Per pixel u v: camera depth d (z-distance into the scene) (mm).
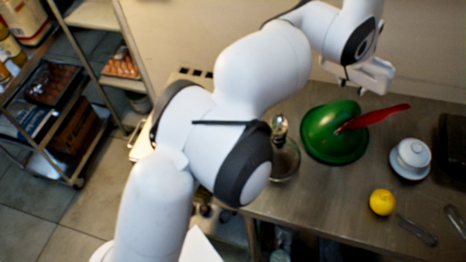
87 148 2252
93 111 2349
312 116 1155
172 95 486
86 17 1722
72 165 2185
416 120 1138
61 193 2252
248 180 424
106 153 2402
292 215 996
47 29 1821
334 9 686
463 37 1086
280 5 1217
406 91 1316
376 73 800
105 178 2281
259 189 444
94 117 2369
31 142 1775
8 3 1591
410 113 1157
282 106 1239
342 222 967
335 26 663
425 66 1208
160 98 496
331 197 1014
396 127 1131
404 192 997
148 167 433
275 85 466
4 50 1637
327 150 1083
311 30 694
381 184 1020
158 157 450
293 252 1693
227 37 1410
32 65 1704
